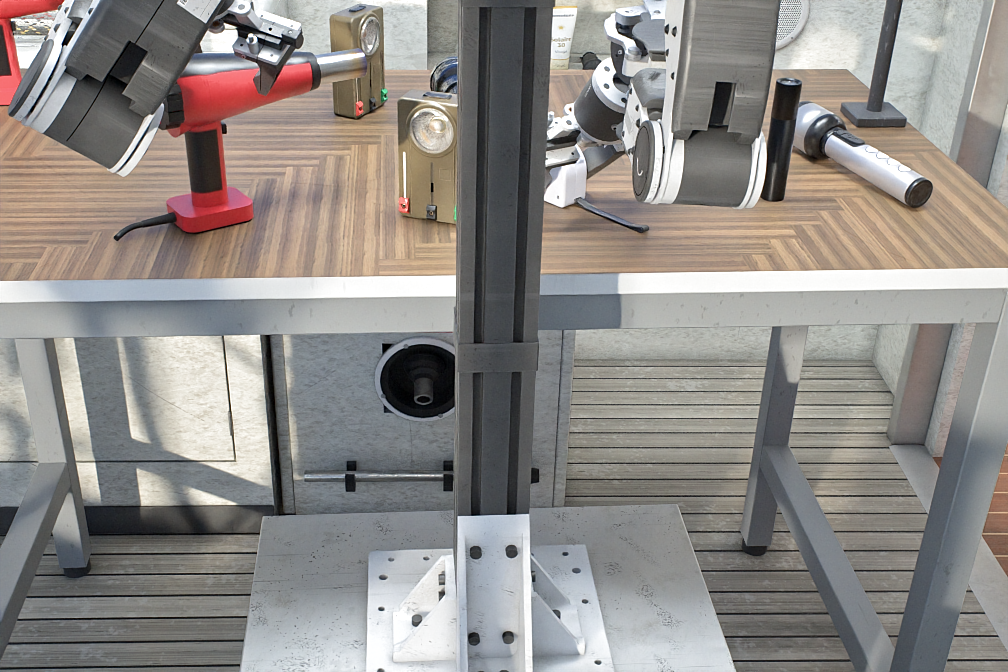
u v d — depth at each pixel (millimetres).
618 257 1077
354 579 1175
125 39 748
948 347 2151
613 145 1130
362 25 1351
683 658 1091
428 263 1057
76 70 755
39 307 1034
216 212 1102
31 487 1712
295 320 1059
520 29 797
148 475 1922
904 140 1369
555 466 1997
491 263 879
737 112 797
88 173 1225
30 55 1585
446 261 1062
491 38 798
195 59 1048
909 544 1994
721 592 1878
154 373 1830
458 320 922
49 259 1047
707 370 2480
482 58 814
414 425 1945
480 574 1013
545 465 1993
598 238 1113
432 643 1058
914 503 2094
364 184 1217
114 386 1839
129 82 764
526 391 936
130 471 1917
